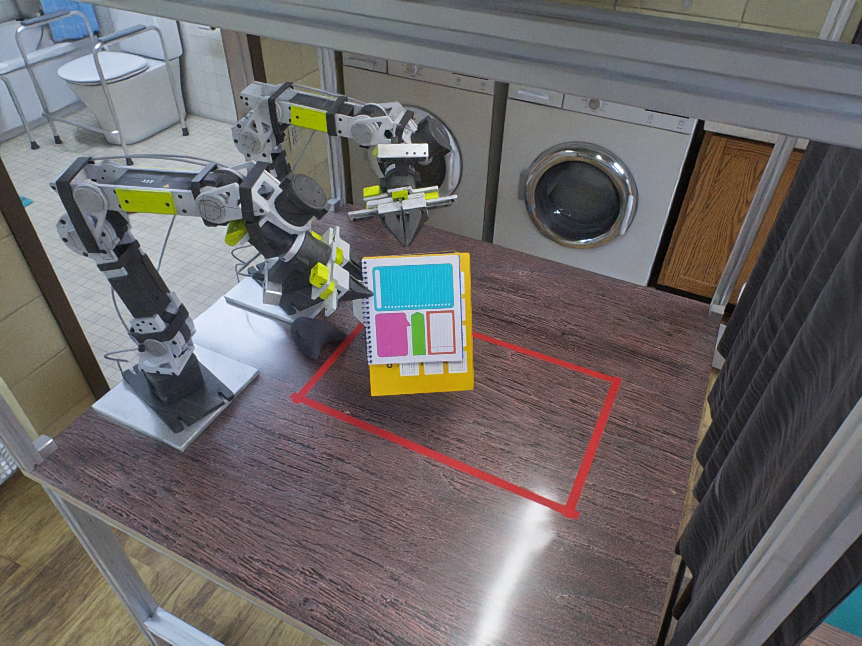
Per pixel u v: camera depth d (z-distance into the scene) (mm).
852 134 238
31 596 1731
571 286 1510
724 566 710
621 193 2334
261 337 1351
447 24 282
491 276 1534
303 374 1269
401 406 1209
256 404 1206
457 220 2812
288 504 1041
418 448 1133
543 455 1127
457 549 986
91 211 913
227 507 1035
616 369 1297
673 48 247
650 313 1438
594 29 256
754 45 240
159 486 1063
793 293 841
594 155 2297
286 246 937
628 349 1344
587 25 257
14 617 1687
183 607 1716
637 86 262
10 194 1577
